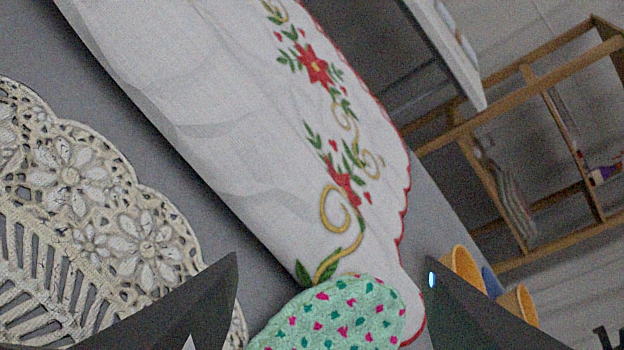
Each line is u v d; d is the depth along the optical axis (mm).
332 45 436
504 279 2040
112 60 184
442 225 465
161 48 192
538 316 1701
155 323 84
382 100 2222
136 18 188
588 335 1431
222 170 203
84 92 182
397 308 233
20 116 151
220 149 202
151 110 193
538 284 1847
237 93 211
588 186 1555
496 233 2370
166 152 206
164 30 194
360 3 1988
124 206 173
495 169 2036
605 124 1877
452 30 1562
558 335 1542
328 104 360
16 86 154
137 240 171
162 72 191
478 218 2403
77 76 182
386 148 418
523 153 2113
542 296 1773
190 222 199
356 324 224
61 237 145
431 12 1370
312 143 305
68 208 152
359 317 224
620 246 1638
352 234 236
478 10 1828
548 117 1970
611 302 1464
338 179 310
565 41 1609
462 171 2284
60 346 128
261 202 211
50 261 139
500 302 483
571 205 2087
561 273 1792
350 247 232
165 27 195
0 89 148
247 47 298
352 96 412
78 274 145
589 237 1822
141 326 82
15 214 135
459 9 1855
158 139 206
